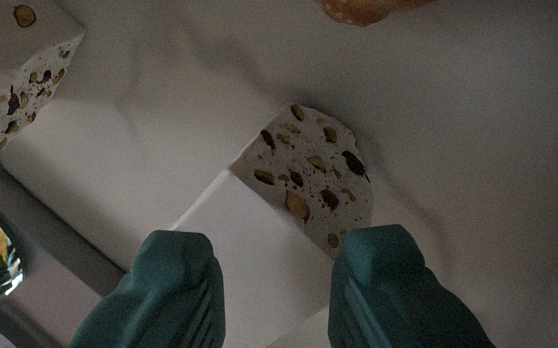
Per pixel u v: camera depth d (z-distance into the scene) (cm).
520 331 13.8
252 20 13.5
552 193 11.3
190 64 15.2
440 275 14.5
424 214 13.8
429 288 7.7
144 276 8.9
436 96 11.9
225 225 10.5
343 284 8.6
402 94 12.4
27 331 31.0
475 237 13.2
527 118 10.8
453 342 6.2
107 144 18.7
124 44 16.0
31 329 31.0
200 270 8.9
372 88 12.8
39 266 25.8
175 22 14.7
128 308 8.4
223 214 10.5
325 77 13.3
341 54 12.7
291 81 13.9
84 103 18.2
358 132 13.6
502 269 13.2
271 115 14.7
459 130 12.0
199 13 14.2
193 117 16.2
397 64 12.1
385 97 12.7
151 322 7.6
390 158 13.5
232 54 14.3
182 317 7.8
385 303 7.4
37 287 27.3
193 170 17.3
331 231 10.3
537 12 9.5
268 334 11.1
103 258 22.2
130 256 21.7
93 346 7.4
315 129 12.5
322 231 10.1
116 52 16.3
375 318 7.0
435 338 6.4
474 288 14.0
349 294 8.2
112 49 16.3
